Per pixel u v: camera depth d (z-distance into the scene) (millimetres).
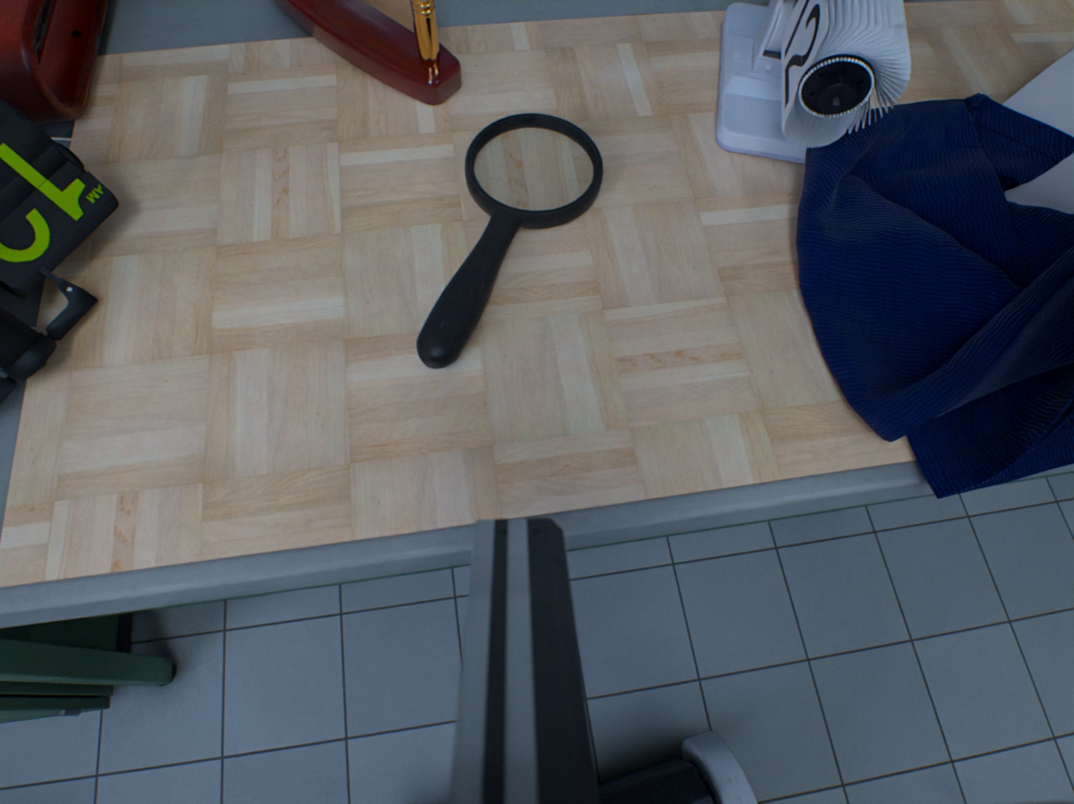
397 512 325
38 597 303
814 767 1090
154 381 347
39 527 314
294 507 324
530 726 70
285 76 441
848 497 351
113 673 925
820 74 368
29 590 304
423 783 1057
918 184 391
